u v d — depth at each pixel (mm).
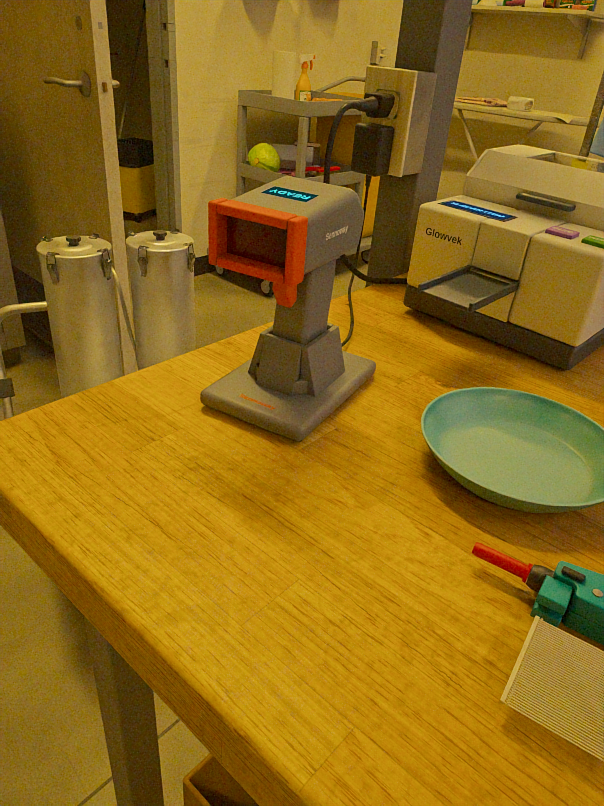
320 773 252
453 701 284
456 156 4243
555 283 559
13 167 2109
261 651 299
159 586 329
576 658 296
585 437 466
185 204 3016
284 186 429
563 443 473
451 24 696
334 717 273
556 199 615
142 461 420
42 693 1201
